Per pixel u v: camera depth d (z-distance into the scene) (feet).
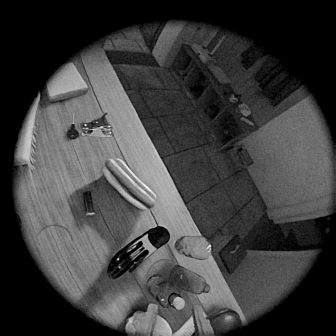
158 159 1.189
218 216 5.132
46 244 0.670
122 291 0.768
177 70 6.767
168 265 0.947
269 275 3.071
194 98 6.413
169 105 5.862
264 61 4.549
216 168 5.922
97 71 1.191
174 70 6.642
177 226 1.072
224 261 3.565
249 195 6.401
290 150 5.178
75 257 0.720
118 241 0.856
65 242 0.721
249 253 4.294
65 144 0.882
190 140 5.743
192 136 5.879
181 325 0.834
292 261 3.031
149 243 0.850
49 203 0.741
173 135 5.398
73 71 0.988
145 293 0.820
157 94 5.758
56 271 0.647
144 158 1.130
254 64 4.881
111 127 1.072
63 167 0.837
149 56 6.463
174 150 5.205
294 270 2.730
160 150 4.885
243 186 6.395
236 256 3.771
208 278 1.046
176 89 6.490
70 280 0.666
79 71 1.101
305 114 4.319
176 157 5.112
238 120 5.130
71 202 0.801
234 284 3.420
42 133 0.826
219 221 5.079
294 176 5.369
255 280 3.173
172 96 6.162
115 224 0.881
